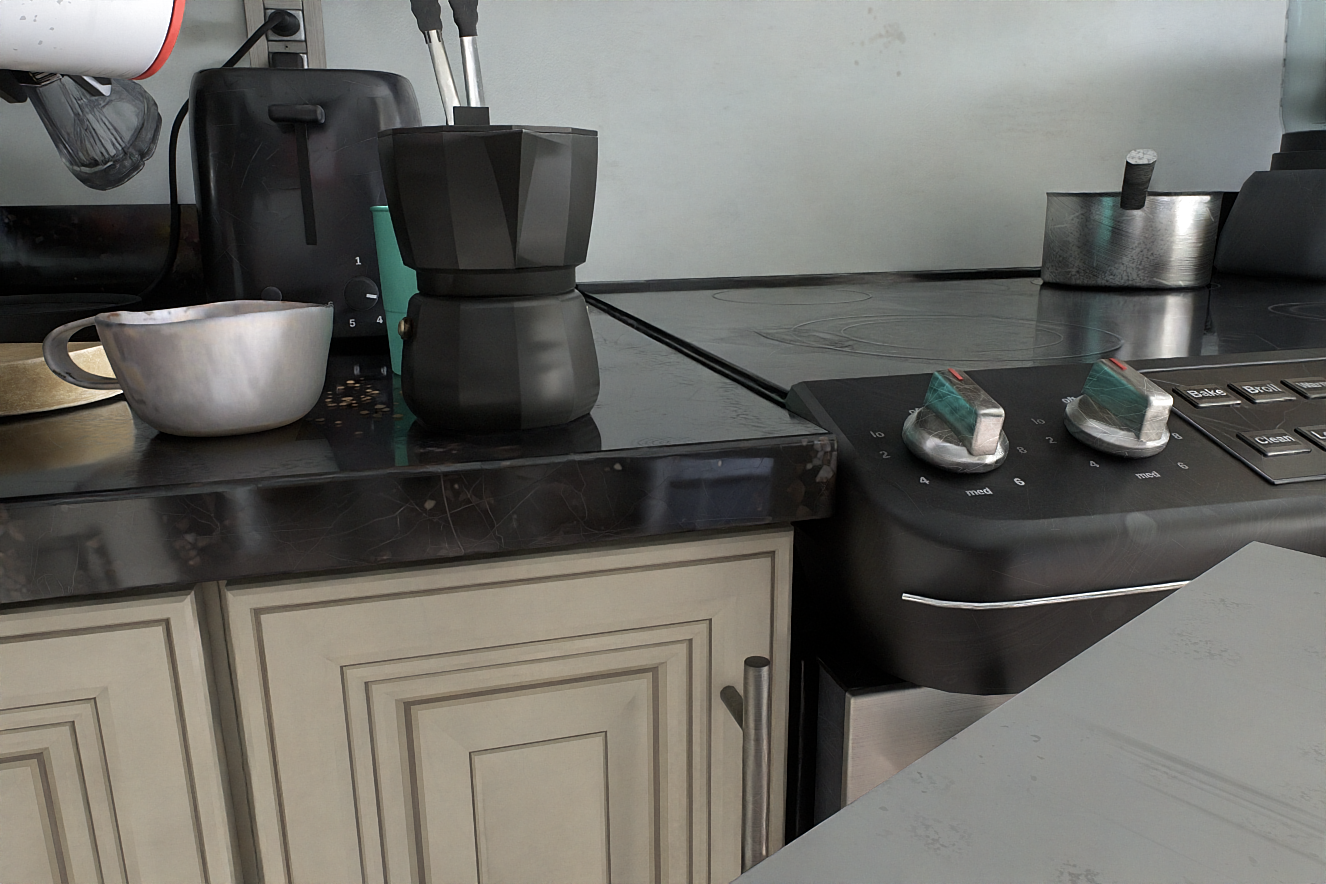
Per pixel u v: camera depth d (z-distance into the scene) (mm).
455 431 436
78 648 382
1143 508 411
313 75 651
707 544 444
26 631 375
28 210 883
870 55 1080
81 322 431
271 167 650
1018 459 438
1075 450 448
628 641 448
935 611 405
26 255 892
